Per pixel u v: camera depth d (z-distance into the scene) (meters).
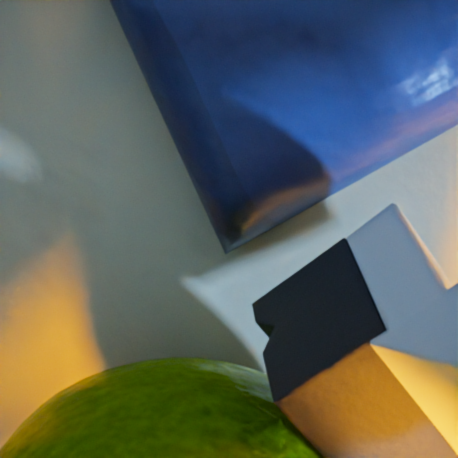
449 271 0.093
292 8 0.079
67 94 0.096
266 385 0.080
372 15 0.079
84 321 0.103
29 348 0.105
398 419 0.066
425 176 0.091
